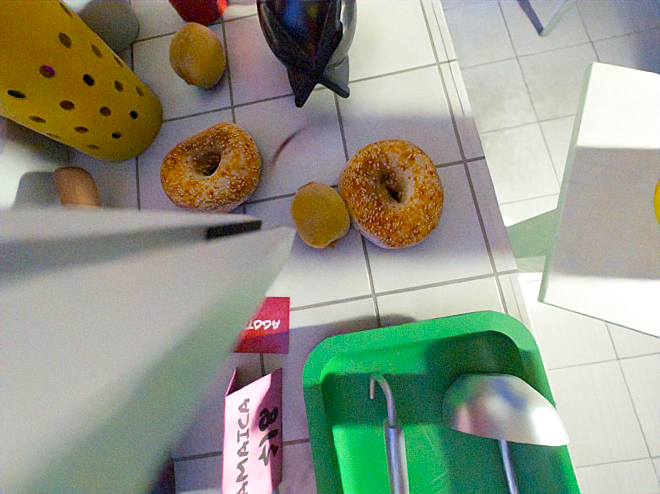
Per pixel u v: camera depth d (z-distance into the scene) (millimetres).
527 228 548
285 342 215
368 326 214
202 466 207
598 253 290
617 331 935
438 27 253
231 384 185
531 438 131
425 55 249
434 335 188
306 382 190
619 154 305
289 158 243
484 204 223
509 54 1135
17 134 222
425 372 202
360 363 207
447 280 215
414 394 200
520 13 1162
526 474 185
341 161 238
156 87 266
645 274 283
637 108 312
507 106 1098
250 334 218
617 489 861
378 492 192
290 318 220
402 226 193
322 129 245
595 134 311
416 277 217
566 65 1107
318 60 193
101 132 215
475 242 218
